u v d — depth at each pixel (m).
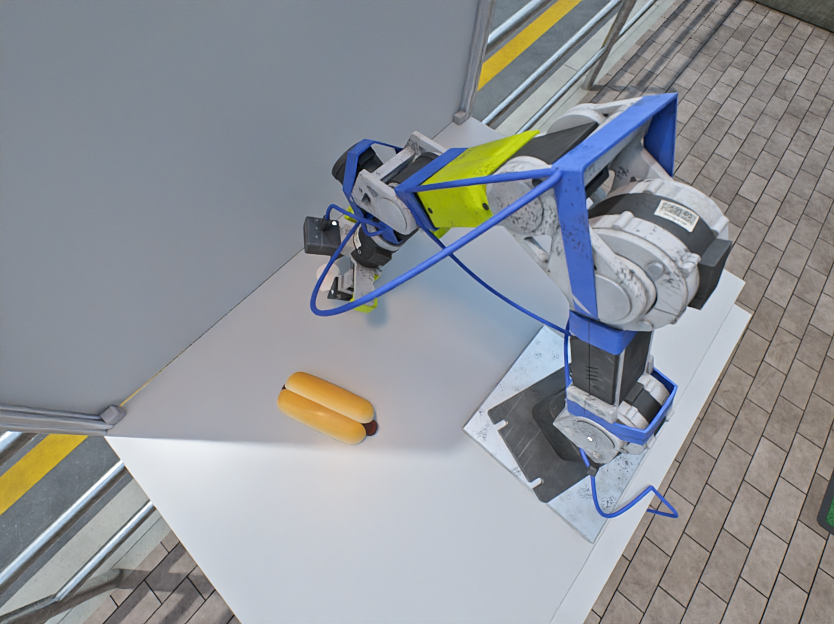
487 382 0.502
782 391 1.342
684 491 1.210
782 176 1.758
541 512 0.439
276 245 0.530
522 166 0.189
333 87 0.420
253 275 0.533
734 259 1.570
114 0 0.232
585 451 0.382
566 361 0.410
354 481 0.453
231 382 0.502
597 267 0.192
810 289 1.512
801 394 1.337
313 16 0.345
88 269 0.334
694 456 1.254
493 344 0.524
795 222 1.649
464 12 0.515
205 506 0.442
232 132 0.358
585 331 0.250
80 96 0.250
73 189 0.283
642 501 0.446
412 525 0.434
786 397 1.333
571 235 0.185
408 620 0.397
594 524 0.418
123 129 0.283
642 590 1.102
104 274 0.350
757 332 1.435
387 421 0.481
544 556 0.421
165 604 1.090
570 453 0.404
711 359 0.517
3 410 0.350
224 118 0.342
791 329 1.440
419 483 0.452
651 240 0.176
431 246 0.590
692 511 1.187
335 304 0.549
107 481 0.746
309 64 0.376
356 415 0.444
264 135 0.390
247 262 0.504
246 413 0.486
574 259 0.196
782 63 2.105
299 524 0.434
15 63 0.216
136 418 0.483
